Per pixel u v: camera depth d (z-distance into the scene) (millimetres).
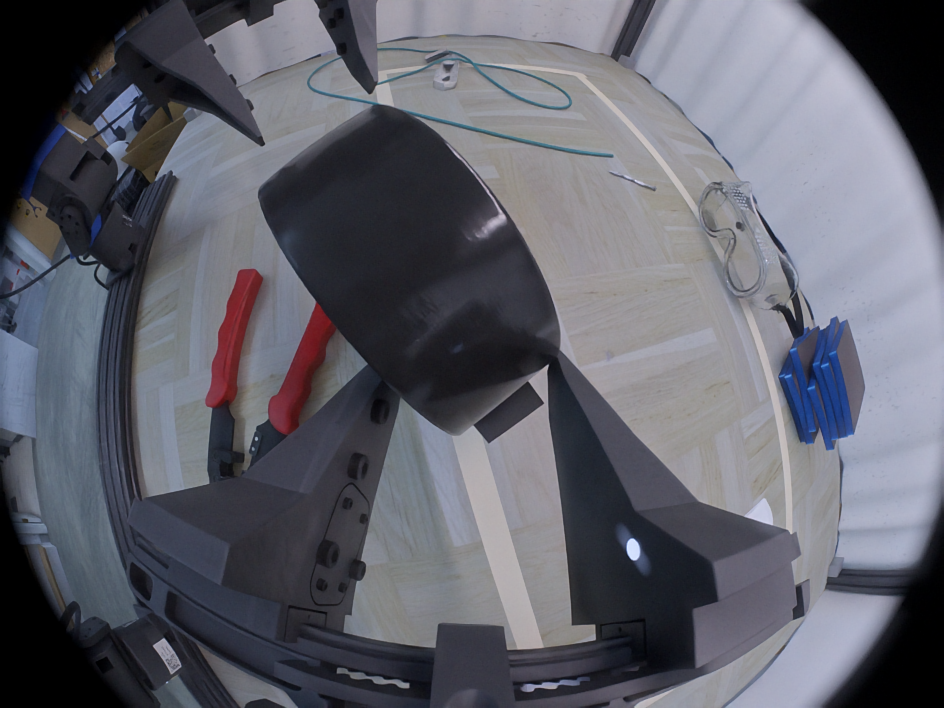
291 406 172
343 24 57
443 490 186
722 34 174
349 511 65
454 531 180
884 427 140
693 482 202
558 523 187
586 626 167
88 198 73
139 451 155
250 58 251
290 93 280
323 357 192
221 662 114
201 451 168
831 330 193
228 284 202
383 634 154
